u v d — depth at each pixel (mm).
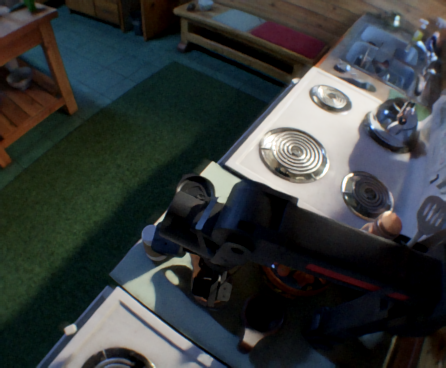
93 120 2165
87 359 525
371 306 370
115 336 567
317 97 1171
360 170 928
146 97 2377
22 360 1146
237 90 2548
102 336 562
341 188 871
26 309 1305
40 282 1407
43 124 2101
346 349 602
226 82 2613
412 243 577
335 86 1206
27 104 1925
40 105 1929
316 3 2209
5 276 1384
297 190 852
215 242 297
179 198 336
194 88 2505
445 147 748
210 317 626
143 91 2421
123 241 1625
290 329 625
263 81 2687
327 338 488
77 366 514
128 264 676
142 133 2130
